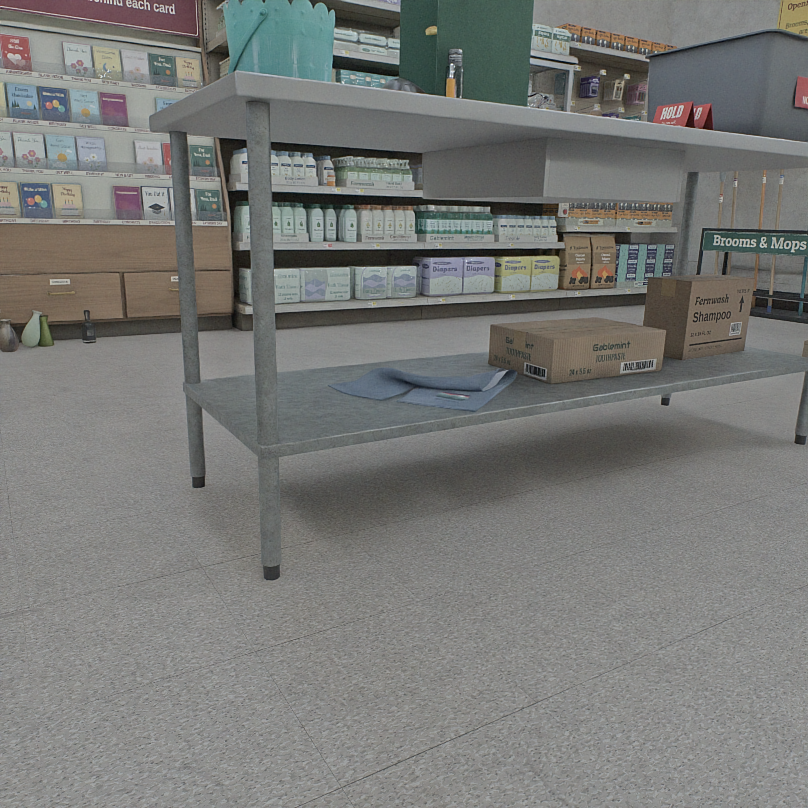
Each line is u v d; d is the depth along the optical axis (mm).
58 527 1482
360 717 941
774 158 1818
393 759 869
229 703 962
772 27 5118
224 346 3524
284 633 1125
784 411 2527
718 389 2840
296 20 1099
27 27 3461
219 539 1444
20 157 3392
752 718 955
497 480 1802
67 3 3537
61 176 3462
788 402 2656
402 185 4346
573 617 1188
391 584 1282
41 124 3447
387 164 4691
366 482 1769
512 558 1390
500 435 2176
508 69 1409
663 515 1609
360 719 937
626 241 6015
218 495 1668
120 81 3660
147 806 793
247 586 1264
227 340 3691
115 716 933
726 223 5610
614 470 1892
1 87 3378
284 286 4035
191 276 1580
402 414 1423
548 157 1467
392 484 1760
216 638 1108
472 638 1123
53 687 986
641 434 2217
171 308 3783
